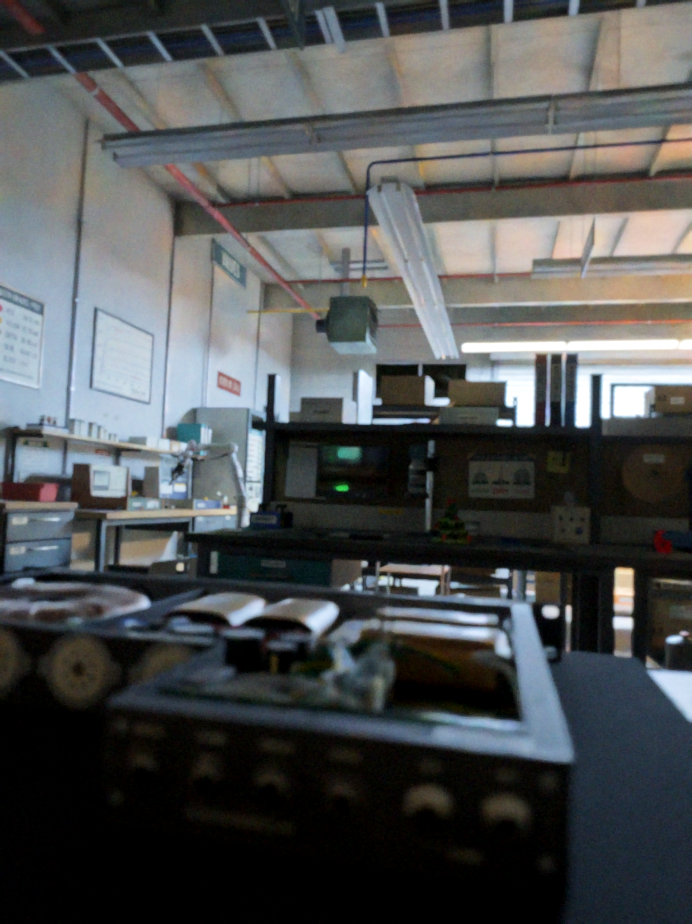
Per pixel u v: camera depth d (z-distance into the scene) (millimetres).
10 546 3520
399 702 390
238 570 2401
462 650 400
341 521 3064
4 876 204
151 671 348
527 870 207
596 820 257
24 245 4384
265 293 8749
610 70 4218
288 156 5450
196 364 6889
